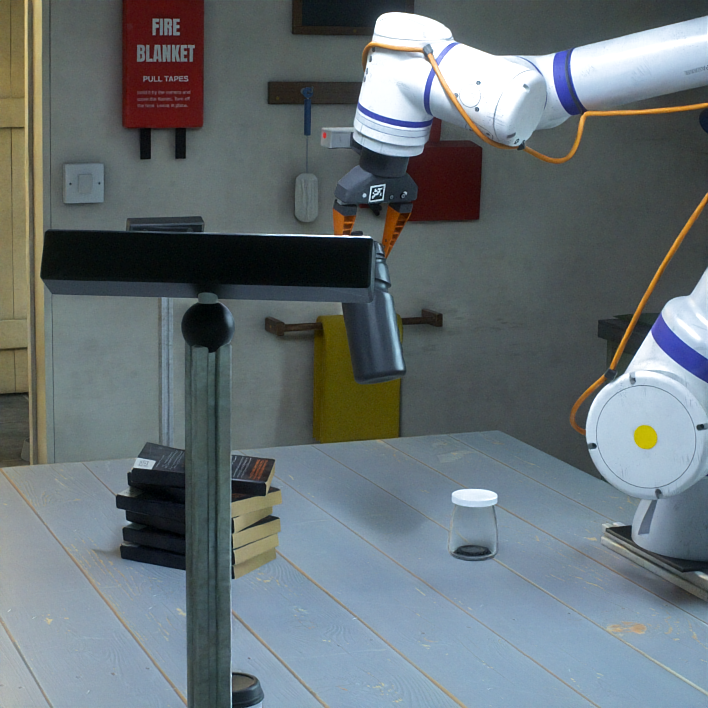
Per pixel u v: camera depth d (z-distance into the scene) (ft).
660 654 6.452
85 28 12.136
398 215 7.569
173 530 7.417
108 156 12.374
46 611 6.831
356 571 7.434
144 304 12.683
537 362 14.092
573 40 13.696
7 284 23.362
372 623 6.775
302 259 2.847
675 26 7.000
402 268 13.459
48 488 8.683
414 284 13.524
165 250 2.869
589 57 7.154
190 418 2.947
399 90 7.116
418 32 7.028
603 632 6.695
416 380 13.682
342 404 13.085
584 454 14.434
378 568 7.481
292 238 2.859
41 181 12.242
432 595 7.127
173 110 12.368
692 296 6.655
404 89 7.098
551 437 14.275
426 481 8.956
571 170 13.899
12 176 23.121
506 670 6.280
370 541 7.880
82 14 12.108
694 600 7.085
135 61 12.191
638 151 14.118
